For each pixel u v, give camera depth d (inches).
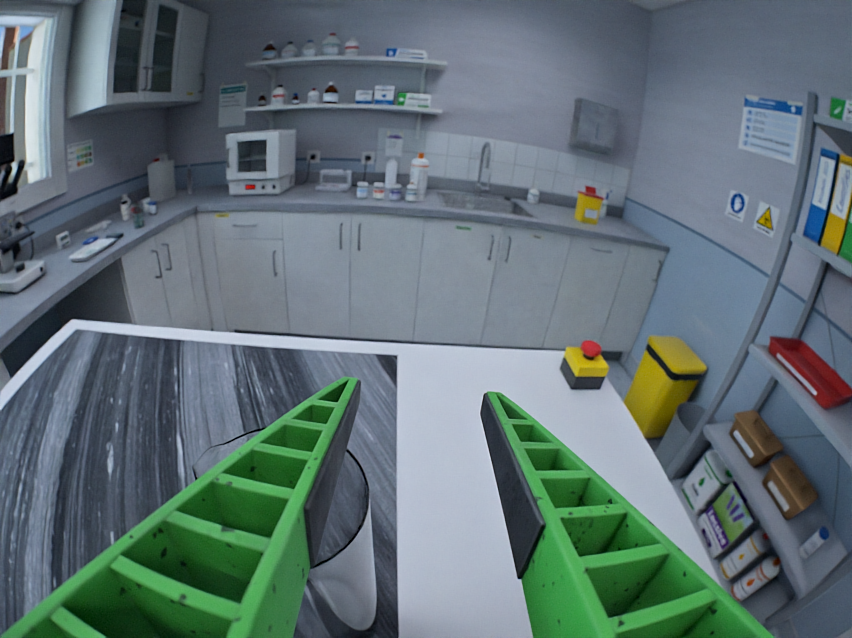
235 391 22.04
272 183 72.32
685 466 56.27
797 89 29.70
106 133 53.24
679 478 58.69
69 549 9.42
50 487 11.65
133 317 49.81
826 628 14.41
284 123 81.05
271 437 2.99
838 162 20.06
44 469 12.36
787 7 22.60
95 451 15.01
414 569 13.72
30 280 29.97
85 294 46.71
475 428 21.85
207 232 69.83
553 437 3.53
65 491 11.97
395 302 80.74
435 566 13.93
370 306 80.95
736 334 54.02
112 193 61.33
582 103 76.44
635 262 77.81
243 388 22.41
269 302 79.18
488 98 80.65
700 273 65.12
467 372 26.70
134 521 12.43
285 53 66.50
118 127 56.76
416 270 77.23
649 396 65.70
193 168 83.96
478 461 19.60
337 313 81.43
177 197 73.54
